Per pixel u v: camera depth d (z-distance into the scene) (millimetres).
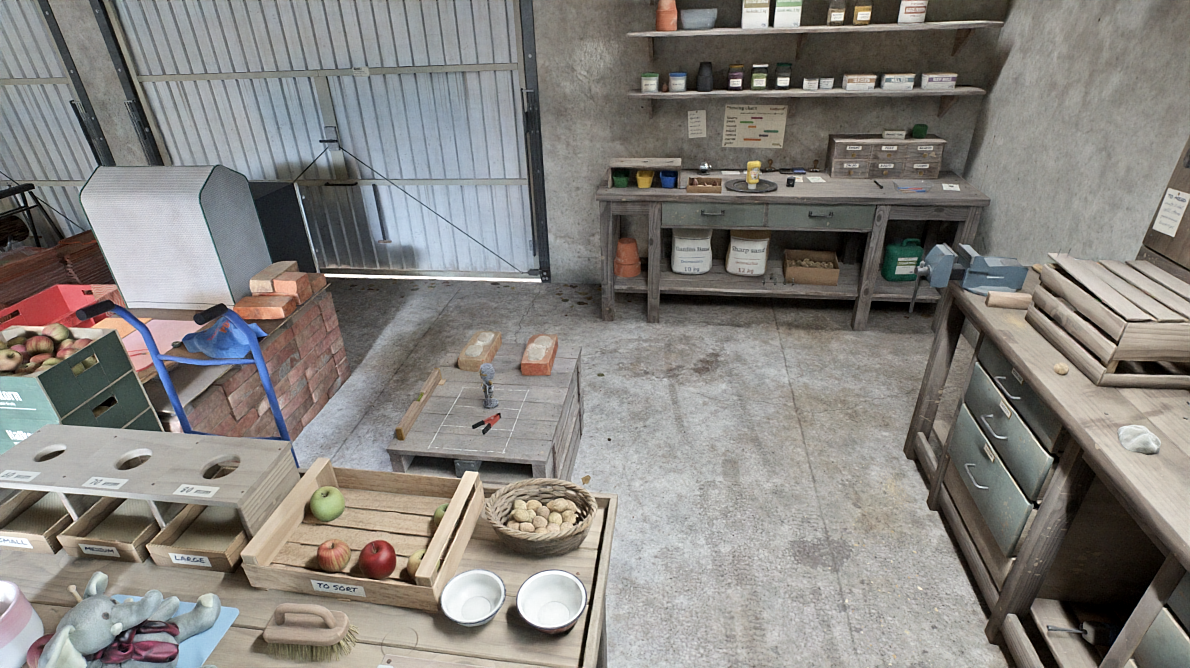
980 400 2034
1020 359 1756
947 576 2171
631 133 3880
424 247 4571
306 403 3075
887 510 2452
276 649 1140
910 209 3314
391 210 4439
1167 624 1244
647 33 3369
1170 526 1211
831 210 3382
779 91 3459
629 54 3654
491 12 3713
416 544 1338
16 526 1417
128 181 2779
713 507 2507
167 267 2888
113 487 1318
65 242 4079
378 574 1230
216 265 2833
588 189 4101
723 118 3753
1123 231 2334
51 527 1351
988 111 3412
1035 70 2968
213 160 4475
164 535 1333
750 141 3793
